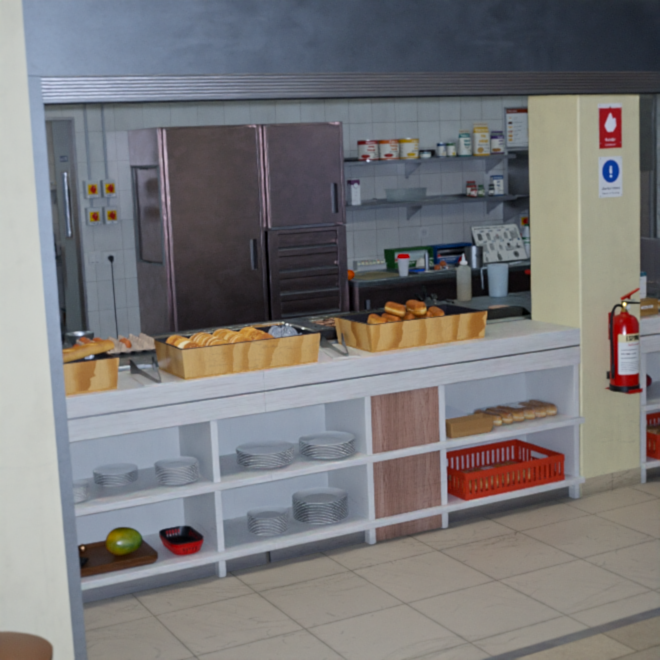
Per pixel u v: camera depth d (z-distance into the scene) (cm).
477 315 558.4
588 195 572.7
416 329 543.3
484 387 606.8
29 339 319.6
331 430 559.1
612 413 596.8
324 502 531.9
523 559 509.5
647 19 413.6
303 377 509.8
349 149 867.2
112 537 490.0
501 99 926.1
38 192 320.2
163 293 756.7
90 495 484.0
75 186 775.1
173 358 496.3
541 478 577.7
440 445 544.7
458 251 907.6
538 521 559.9
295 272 785.5
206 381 488.4
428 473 548.0
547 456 608.7
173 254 742.3
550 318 600.4
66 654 335.2
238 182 757.5
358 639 433.4
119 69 326.0
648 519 555.3
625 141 579.9
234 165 754.8
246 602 474.0
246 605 470.8
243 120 824.7
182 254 745.1
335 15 355.5
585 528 546.7
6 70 308.2
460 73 382.7
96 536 516.2
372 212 882.7
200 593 485.9
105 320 794.3
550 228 592.3
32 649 302.0
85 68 321.5
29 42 313.5
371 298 807.9
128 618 462.1
